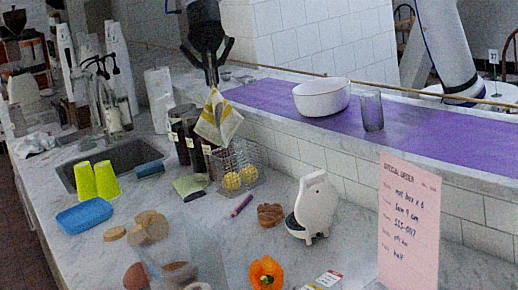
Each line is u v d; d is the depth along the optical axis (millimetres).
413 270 973
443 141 1324
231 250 1210
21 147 1883
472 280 1065
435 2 1572
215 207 1438
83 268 1098
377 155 1306
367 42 3033
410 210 979
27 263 2583
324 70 2770
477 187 1117
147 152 2020
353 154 1395
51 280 2441
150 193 1533
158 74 2050
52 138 1990
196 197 1494
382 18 3128
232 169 1596
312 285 1067
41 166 1767
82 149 1955
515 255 1110
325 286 1066
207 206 1444
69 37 2358
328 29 2783
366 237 1259
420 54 4217
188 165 1746
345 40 2889
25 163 1799
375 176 1355
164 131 2085
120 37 2357
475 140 1312
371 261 1155
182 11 1004
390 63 3202
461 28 1661
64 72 2345
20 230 2974
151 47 3937
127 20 3749
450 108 1579
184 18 6450
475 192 1144
